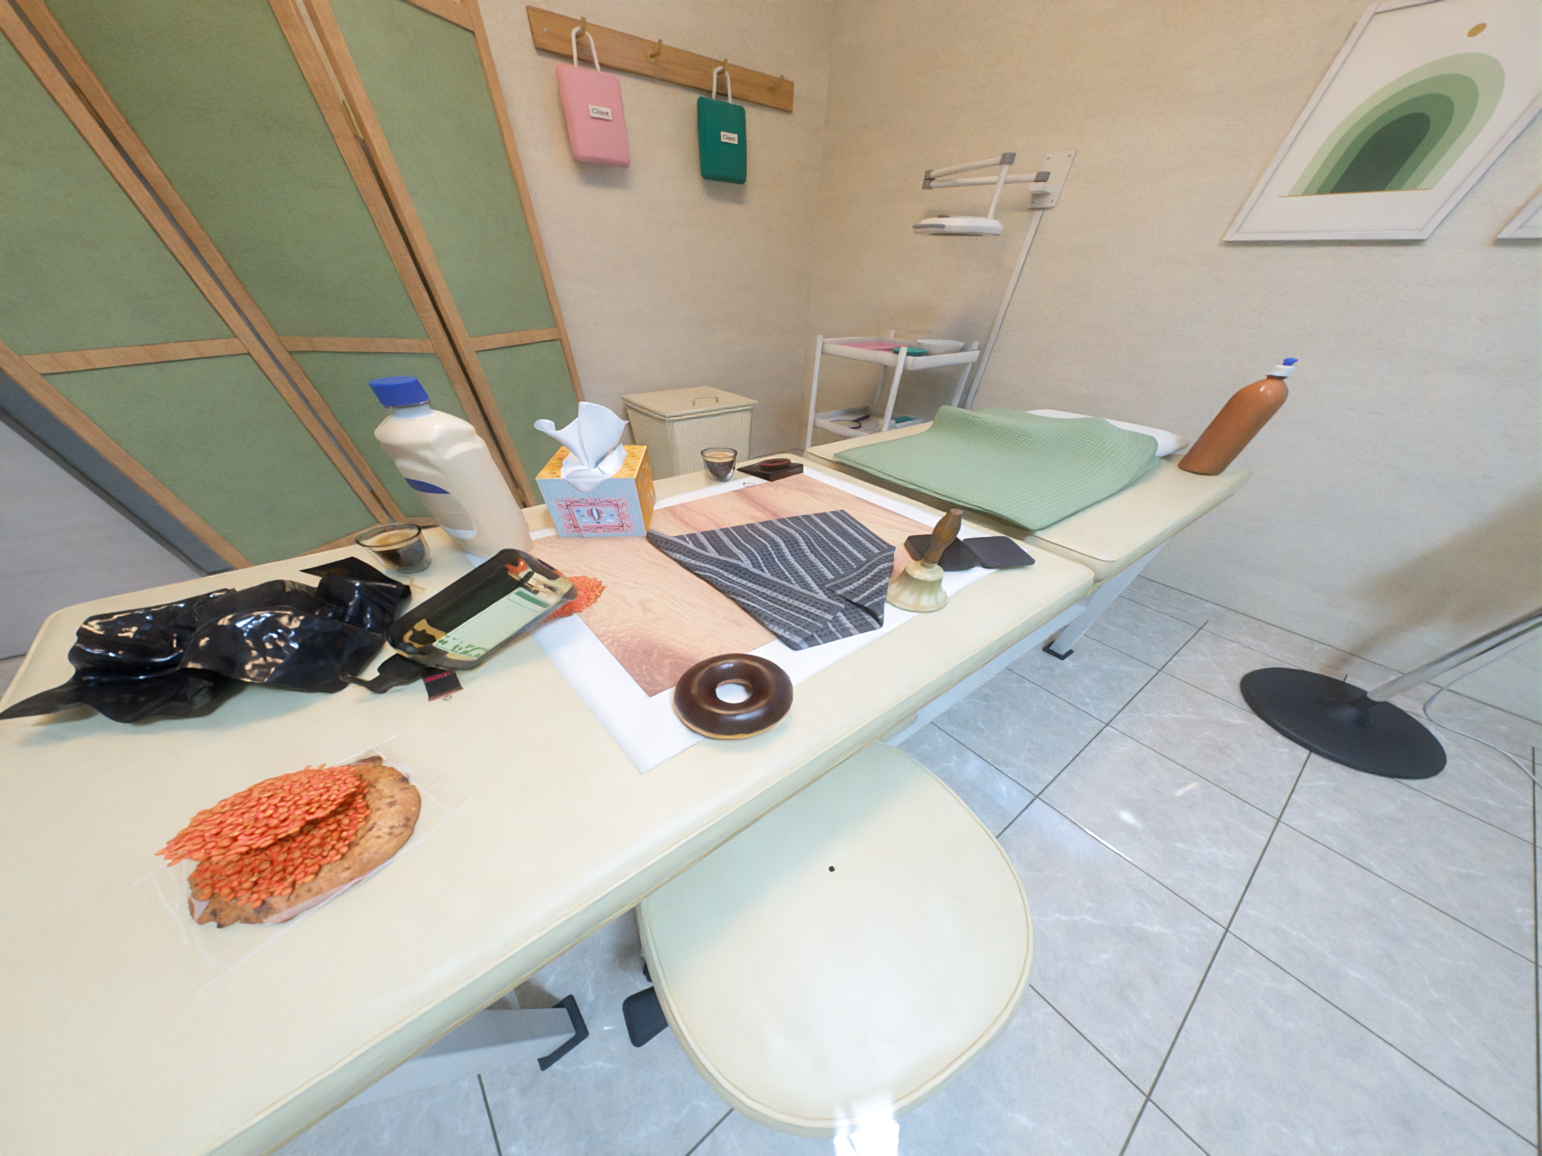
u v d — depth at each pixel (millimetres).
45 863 307
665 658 477
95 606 525
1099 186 1233
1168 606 1586
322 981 261
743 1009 373
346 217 1011
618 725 409
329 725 402
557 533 693
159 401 1049
